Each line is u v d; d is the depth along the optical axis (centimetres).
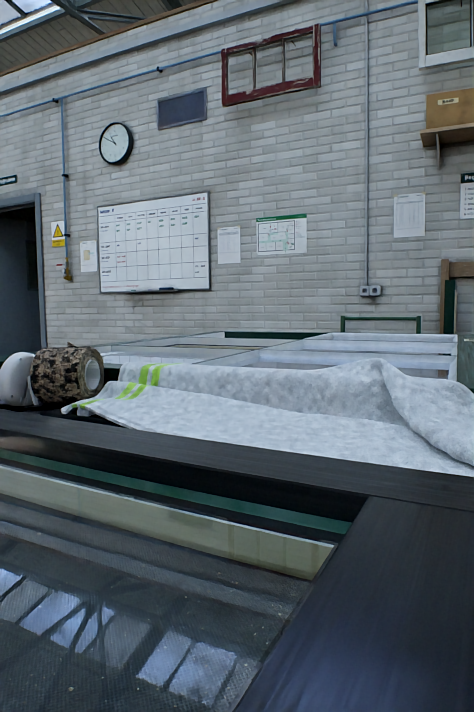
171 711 15.3
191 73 385.0
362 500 21.3
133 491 27.0
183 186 398.9
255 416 50.6
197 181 392.8
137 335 435.6
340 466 25.1
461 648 11.4
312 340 118.3
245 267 381.6
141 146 413.9
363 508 19.8
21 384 63.2
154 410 52.6
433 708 9.7
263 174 366.6
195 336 144.0
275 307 373.5
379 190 330.5
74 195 452.8
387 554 16.1
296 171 354.9
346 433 44.0
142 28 401.3
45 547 26.4
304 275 360.4
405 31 311.6
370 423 46.2
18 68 468.6
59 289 473.6
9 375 61.1
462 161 305.2
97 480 28.7
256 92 349.6
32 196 475.4
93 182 441.3
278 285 370.5
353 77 329.6
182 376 61.4
